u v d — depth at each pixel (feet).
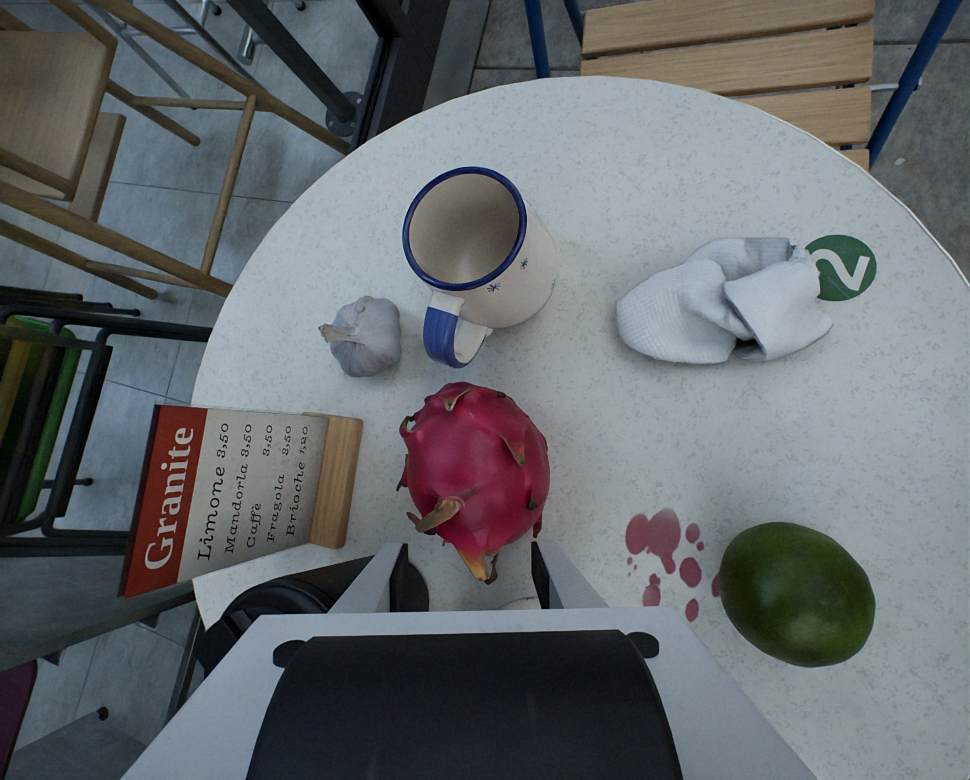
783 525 0.888
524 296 1.057
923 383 0.982
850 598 0.787
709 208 1.138
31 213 2.610
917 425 0.976
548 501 1.158
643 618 0.333
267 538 1.115
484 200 1.113
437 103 4.217
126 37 4.223
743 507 1.043
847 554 0.837
